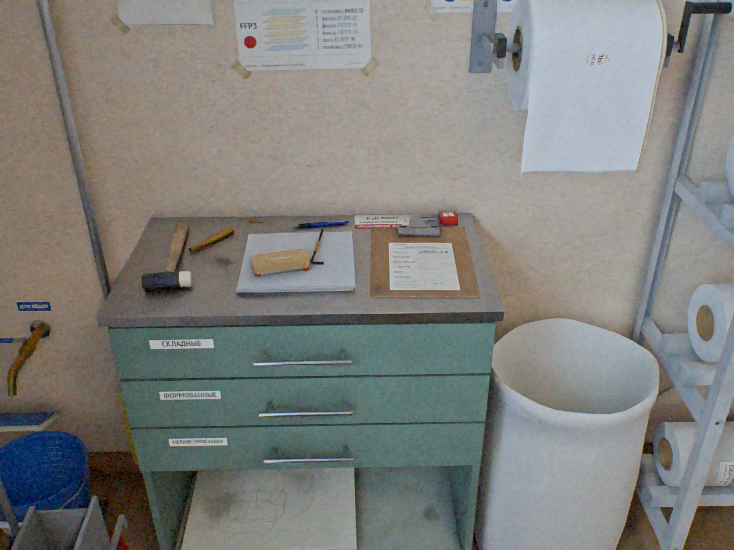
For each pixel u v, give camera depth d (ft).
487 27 5.224
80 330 6.538
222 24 5.195
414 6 5.158
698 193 5.321
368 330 4.788
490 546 6.300
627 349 6.043
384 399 5.096
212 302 4.822
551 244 6.178
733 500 6.290
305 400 5.087
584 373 6.423
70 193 5.847
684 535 5.799
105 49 5.269
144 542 6.696
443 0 5.139
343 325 4.765
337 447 5.324
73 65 5.323
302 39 5.258
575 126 4.584
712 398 5.130
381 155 5.733
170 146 5.659
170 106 5.496
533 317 6.564
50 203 5.889
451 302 4.806
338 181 5.840
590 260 6.267
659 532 6.099
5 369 6.747
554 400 6.663
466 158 5.760
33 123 5.542
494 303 4.793
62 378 6.815
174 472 6.229
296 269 5.056
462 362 4.941
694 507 5.632
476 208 5.989
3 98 5.439
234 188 5.853
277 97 5.476
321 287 4.908
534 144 4.655
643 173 5.857
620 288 6.422
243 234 5.685
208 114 5.533
